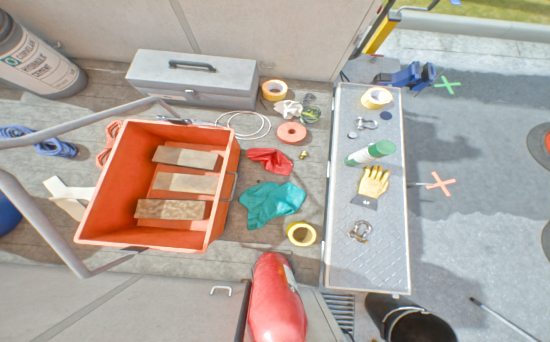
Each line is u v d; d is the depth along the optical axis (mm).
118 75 912
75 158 789
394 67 1215
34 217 245
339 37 683
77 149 797
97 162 721
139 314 469
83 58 934
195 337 413
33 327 401
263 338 318
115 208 588
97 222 532
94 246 698
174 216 634
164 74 709
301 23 642
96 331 405
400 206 743
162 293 569
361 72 1194
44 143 779
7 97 857
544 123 1958
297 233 738
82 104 861
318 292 660
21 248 685
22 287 537
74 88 848
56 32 780
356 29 646
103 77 906
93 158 792
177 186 662
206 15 643
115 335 399
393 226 720
